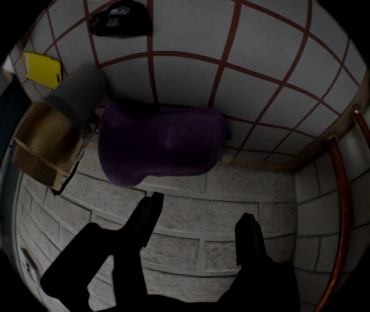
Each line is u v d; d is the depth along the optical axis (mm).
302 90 75
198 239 191
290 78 72
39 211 177
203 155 102
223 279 149
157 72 98
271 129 136
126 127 94
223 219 206
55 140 55
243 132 154
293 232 179
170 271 162
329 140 104
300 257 123
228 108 125
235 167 254
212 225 202
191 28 59
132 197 223
